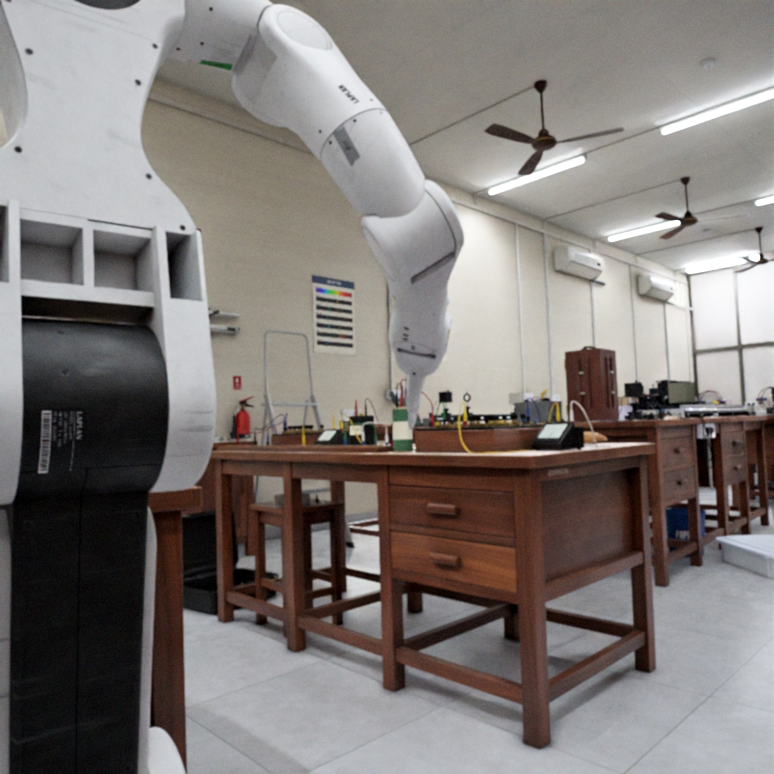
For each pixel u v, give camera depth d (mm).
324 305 5702
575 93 5155
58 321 517
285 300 5411
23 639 504
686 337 11656
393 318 943
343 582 3399
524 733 1711
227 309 5014
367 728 1836
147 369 518
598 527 2048
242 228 5162
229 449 2894
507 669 2248
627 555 2133
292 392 5395
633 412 3570
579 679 1854
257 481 4865
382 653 2126
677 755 1613
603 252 9512
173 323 541
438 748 1706
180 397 527
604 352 3598
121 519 542
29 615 505
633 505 2215
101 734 551
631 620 2743
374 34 4296
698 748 1642
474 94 5136
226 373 4968
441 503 1954
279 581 2960
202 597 3071
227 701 2048
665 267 11204
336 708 1976
